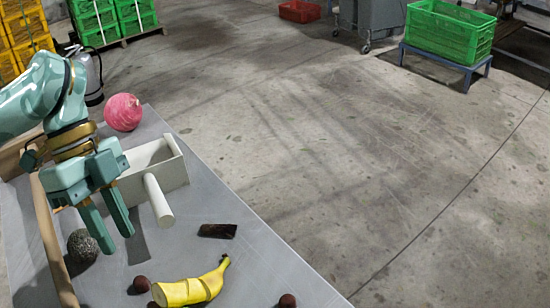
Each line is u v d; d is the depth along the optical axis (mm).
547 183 1550
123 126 821
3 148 698
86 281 515
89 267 538
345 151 1912
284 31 3516
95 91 2508
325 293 484
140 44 3591
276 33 3481
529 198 1489
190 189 681
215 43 3378
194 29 3807
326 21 3715
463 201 1537
